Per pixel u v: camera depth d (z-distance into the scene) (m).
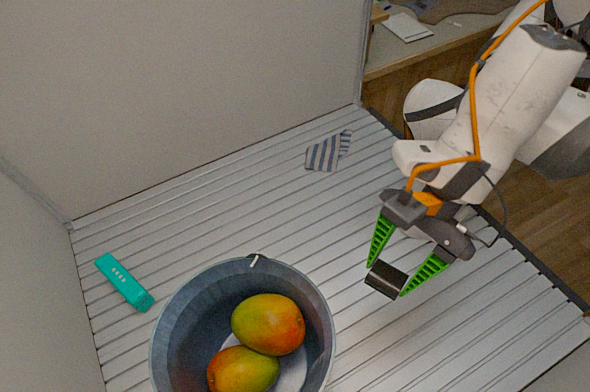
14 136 0.760
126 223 0.991
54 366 0.618
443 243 0.431
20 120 0.742
